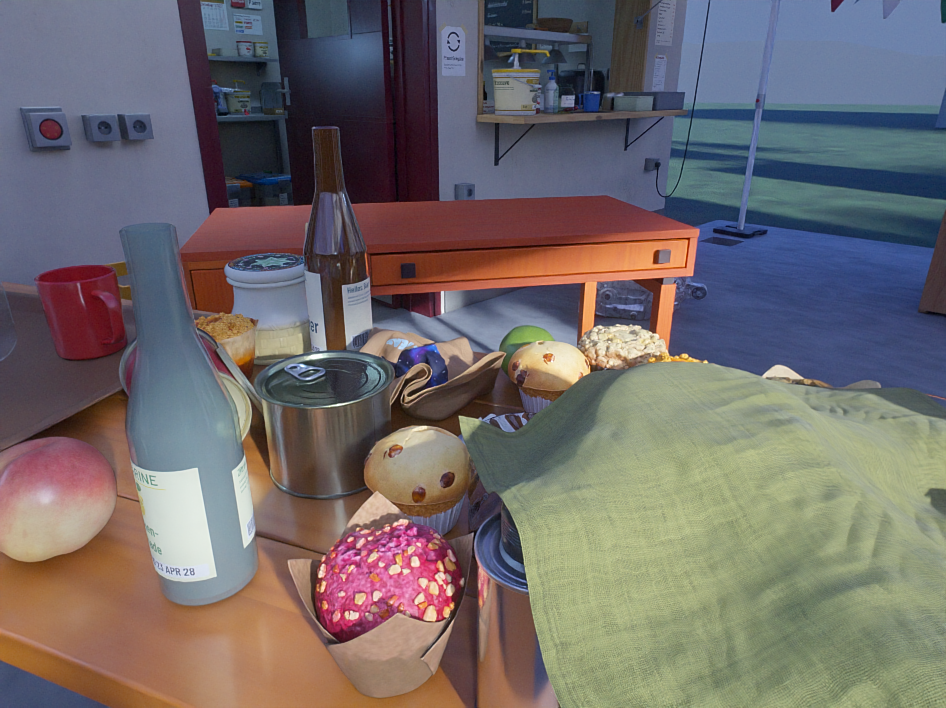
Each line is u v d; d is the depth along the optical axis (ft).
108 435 1.910
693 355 9.074
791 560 0.885
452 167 10.080
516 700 0.940
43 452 1.349
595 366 2.028
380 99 9.746
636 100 11.698
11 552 1.307
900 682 0.698
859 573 0.838
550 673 0.835
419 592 1.005
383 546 1.068
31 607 1.279
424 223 5.383
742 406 1.140
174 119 6.996
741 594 0.877
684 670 0.807
